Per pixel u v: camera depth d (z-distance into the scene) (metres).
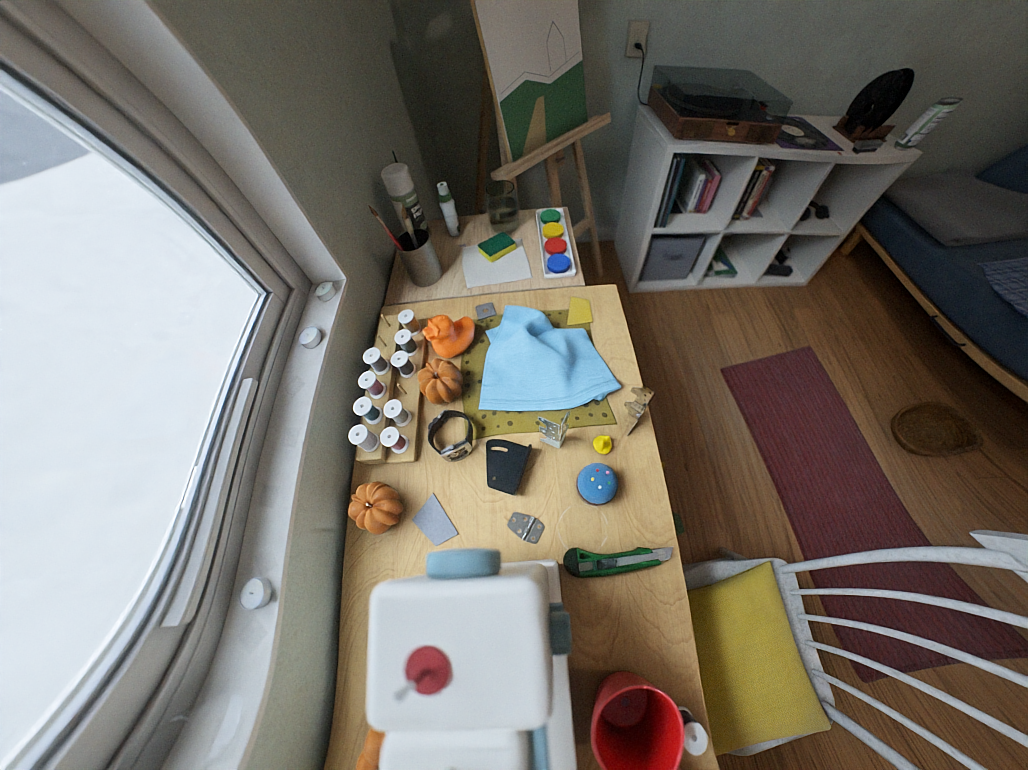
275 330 0.506
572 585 0.454
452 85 1.124
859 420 1.294
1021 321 1.088
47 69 0.263
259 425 0.443
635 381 0.608
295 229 0.489
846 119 1.080
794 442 1.263
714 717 0.493
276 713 0.311
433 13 0.910
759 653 0.530
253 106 0.357
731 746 0.483
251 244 0.450
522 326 0.594
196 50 0.296
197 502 0.336
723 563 0.703
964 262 1.230
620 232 1.709
